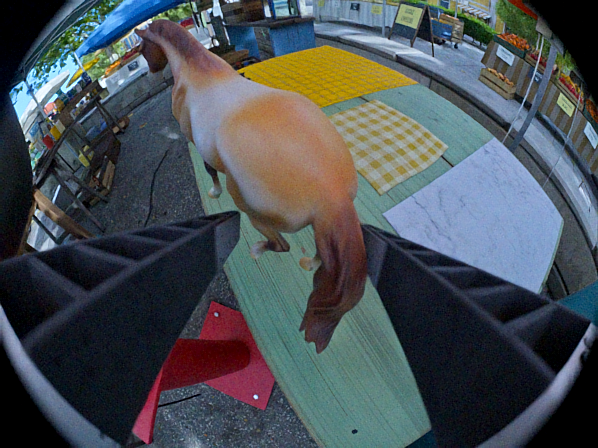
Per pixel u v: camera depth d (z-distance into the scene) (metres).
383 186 0.284
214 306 0.862
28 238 1.633
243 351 0.699
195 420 0.589
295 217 0.072
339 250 0.072
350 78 0.470
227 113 0.068
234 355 0.612
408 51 1.050
